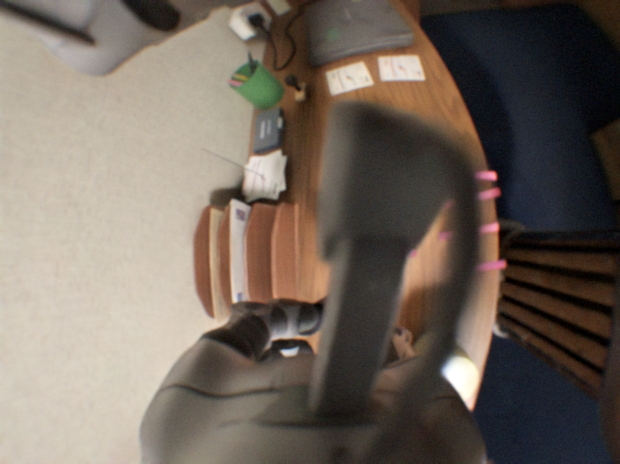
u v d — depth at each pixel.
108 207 0.156
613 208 0.350
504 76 0.680
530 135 0.624
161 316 0.207
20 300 0.059
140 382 0.142
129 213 0.184
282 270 0.278
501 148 0.729
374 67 0.299
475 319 0.194
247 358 0.053
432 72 0.248
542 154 0.588
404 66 0.271
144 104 0.188
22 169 0.066
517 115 0.661
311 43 0.331
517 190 0.678
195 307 0.266
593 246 0.106
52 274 0.088
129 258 0.179
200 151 0.301
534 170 0.620
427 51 0.251
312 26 0.340
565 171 0.511
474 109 0.805
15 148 0.059
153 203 0.220
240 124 0.396
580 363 0.086
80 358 0.092
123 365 0.132
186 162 0.274
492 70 0.718
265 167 0.349
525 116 0.633
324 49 0.313
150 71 0.182
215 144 0.333
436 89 0.246
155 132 0.214
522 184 0.662
